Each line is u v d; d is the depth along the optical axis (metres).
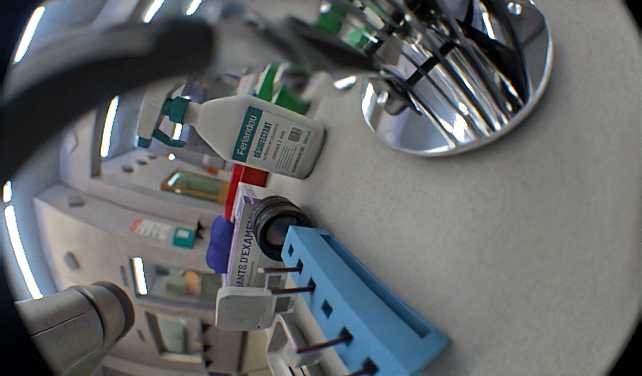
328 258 0.144
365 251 0.155
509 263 0.067
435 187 0.118
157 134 0.177
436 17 0.087
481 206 0.089
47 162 0.804
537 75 0.053
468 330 0.070
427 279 0.104
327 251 0.156
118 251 1.519
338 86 0.073
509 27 0.053
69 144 1.198
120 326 0.103
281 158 0.241
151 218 2.259
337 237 0.190
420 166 0.131
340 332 0.093
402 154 0.148
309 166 0.264
